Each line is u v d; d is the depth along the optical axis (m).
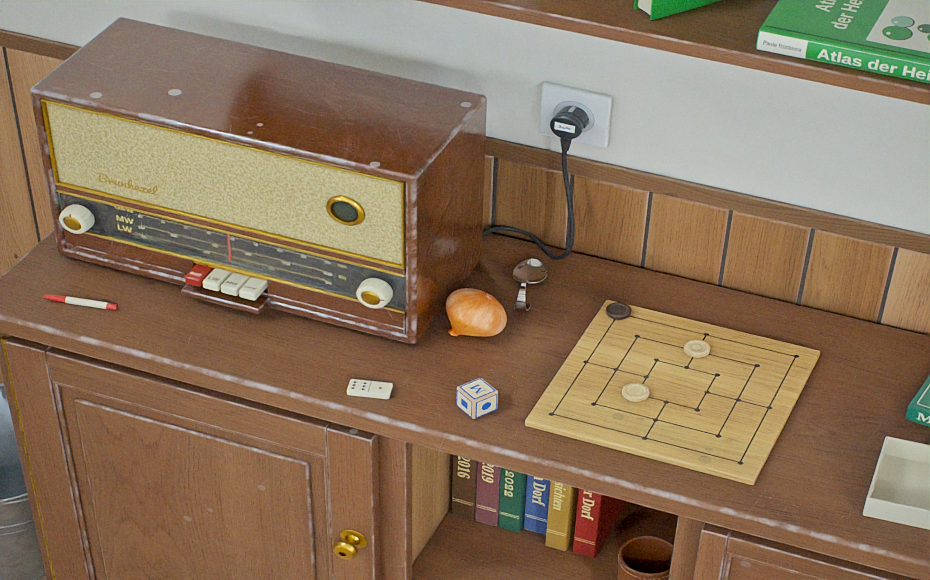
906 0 1.999
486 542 2.536
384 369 2.290
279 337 2.334
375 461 2.301
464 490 2.531
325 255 2.264
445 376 2.282
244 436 2.357
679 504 2.133
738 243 2.386
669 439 2.189
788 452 2.189
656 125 2.315
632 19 2.008
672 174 2.357
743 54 1.960
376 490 2.340
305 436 2.302
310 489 2.377
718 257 2.413
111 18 2.523
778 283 2.406
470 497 2.536
